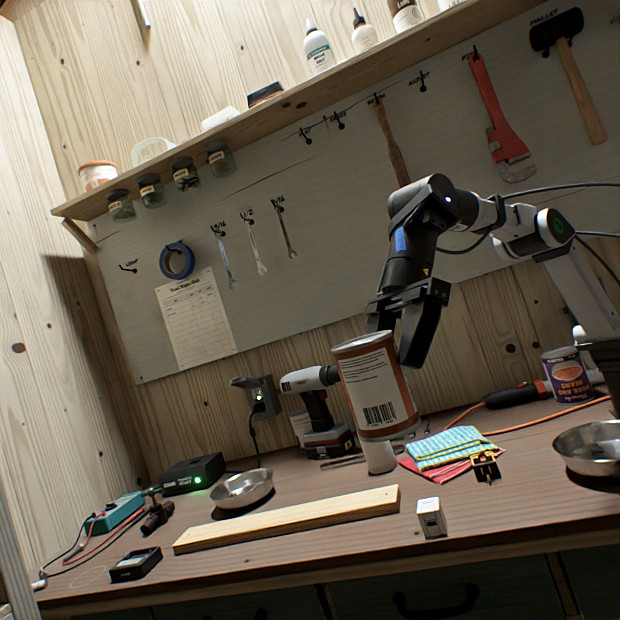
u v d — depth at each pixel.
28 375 1.180
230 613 0.746
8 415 1.096
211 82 1.336
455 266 1.125
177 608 0.778
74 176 1.504
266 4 1.273
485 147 1.091
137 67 1.410
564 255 0.715
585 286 0.724
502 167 1.035
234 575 0.689
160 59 1.384
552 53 1.039
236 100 1.315
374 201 1.178
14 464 1.071
